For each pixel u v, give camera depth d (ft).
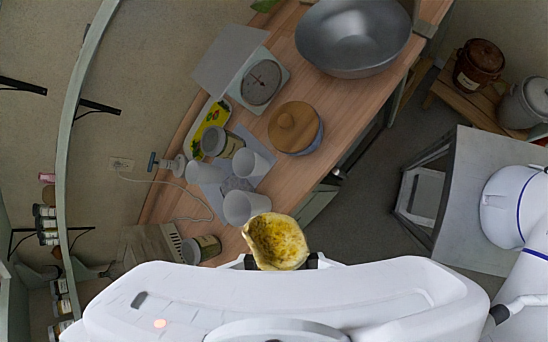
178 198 2.419
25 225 1.136
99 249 2.459
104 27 0.678
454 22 1.722
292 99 1.642
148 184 2.543
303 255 0.436
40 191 1.199
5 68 0.481
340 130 1.389
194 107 2.218
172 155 2.482
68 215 1.665
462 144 0.946
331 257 3.929
